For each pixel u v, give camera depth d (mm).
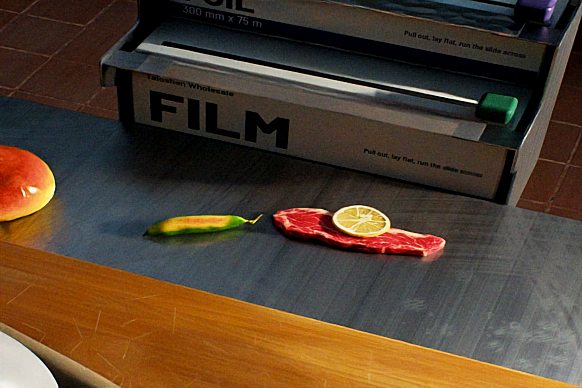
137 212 1142
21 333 939
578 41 2980
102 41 2900
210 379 936
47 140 1222
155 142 1226
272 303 1056
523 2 1098
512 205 1236
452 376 947
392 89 1156
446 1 1132
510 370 955
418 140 1153
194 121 1228
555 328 1045
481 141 1090
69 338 963
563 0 1152
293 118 1182
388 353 964
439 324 1044
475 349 1023
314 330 980
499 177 1159
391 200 1169
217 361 950
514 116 1130
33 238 1109
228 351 959
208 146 1224
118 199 1156
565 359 1018
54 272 1021
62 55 2849
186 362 948
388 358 960
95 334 968
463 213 1159
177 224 1109
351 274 1088
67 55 2850
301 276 1084
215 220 1114
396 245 1107
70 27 2942
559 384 945
